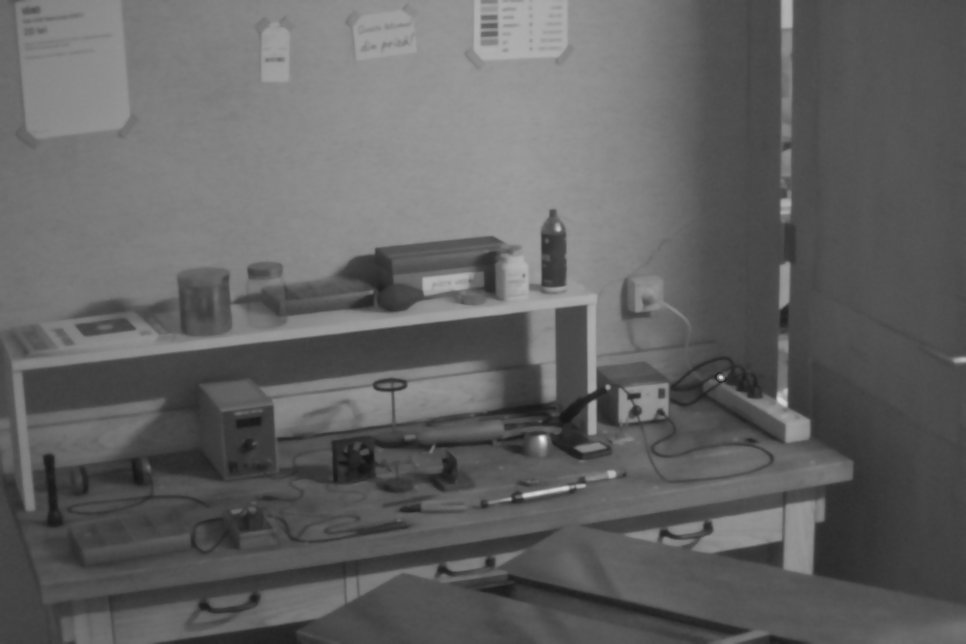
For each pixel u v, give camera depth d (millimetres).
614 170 4082
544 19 3942
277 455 3842
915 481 3798
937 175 3596
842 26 3909
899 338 3787
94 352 3513
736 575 3262
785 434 3822
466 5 3880
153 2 3661
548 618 2899
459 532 3454
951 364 3482
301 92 3807
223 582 3380
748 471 3664
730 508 3705
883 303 3865
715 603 3149
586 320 3859
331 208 3888
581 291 3862
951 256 3576
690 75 4089
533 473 3703
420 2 3845
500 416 4054
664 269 4180
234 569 3322
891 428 3881
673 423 3913
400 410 4014
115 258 3759
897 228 3775
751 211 4215
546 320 4112
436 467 3753
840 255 4033
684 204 4158
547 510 3506
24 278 3705
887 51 3734
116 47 3655
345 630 2873
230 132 3777
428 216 3963
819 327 4140
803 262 4186
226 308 3616
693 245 4190
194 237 3804
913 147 3676
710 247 4206
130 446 3831
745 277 4255
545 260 3831
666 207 4145
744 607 3129
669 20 4041
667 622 3135
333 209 3889
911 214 3712
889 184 3788
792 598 3156
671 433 3916
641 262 4157
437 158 3939
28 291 3714
